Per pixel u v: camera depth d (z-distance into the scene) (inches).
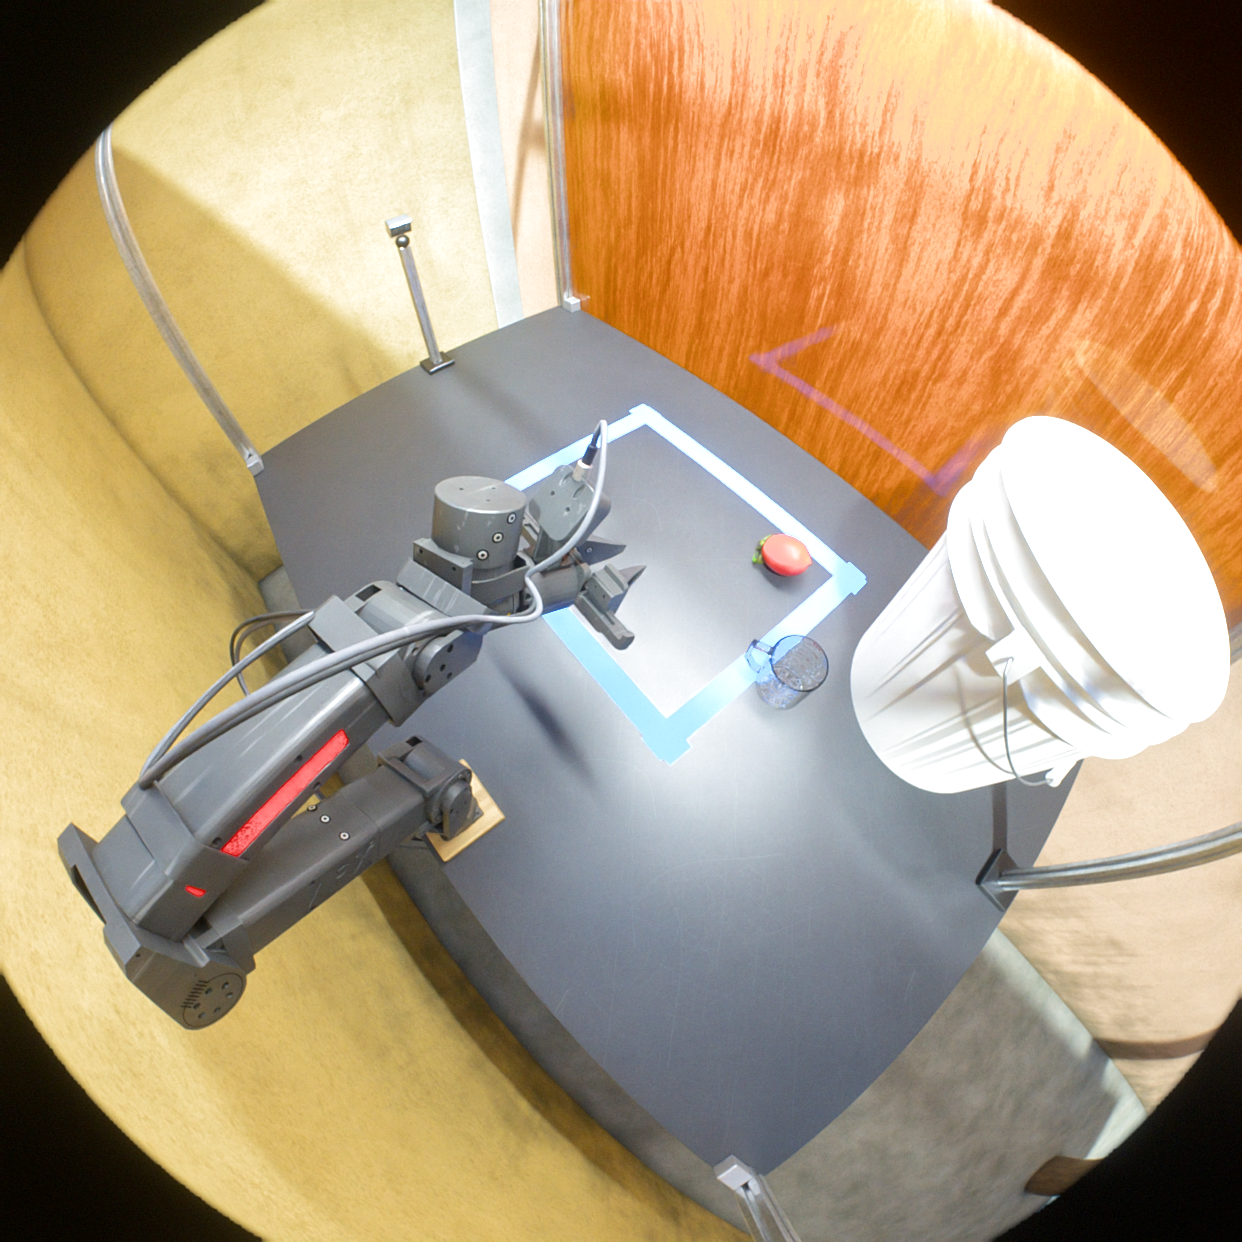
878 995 15.94
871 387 23.89
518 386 33.93
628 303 34.97
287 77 20.23
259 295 39.04
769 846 19.39
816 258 21.02
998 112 8.59
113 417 33.90
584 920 17.89
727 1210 28.66
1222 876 14.42
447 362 35.16
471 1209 13.97
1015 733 13.01
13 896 5.94
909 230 16.16
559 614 24.65
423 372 35.31
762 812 20.11
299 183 32.25
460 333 62.73
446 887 48.08
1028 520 10.38
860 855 19.06
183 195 23.45
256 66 16.09
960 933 16.94
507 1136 23.84
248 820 7.24
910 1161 29.41
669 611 24.84
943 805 19.97
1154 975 21.73
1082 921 30.57
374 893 40.20
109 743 18.51
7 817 7.95
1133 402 12.44
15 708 11.37
